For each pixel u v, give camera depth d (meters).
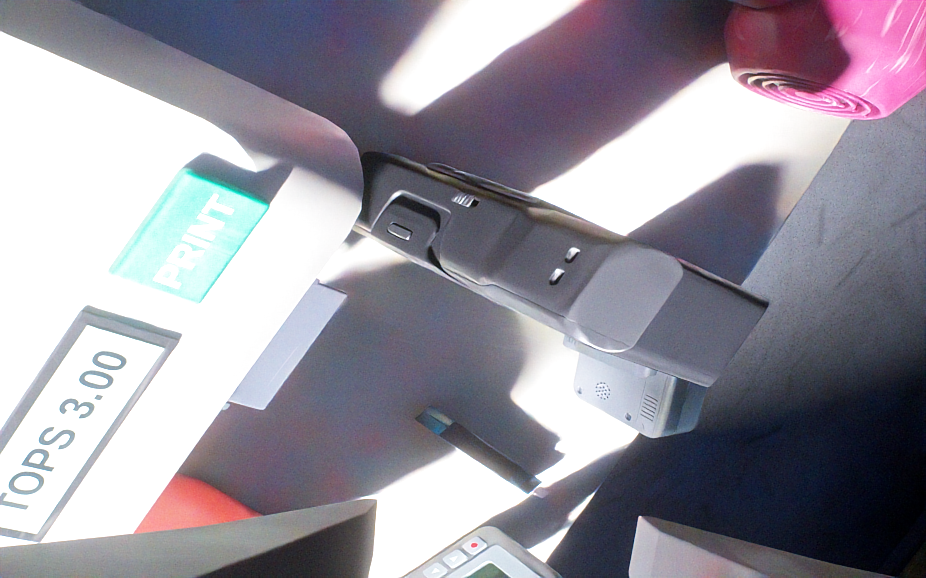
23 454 0.218
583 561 2.006
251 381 0.343
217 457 0.412
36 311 0.208
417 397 0.448
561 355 0.478
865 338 2.152
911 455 2.449
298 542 0.101
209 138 0.211
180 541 0.094
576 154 0.435
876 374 2.228
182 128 0.208
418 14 0.375
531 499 0.508
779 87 0.418
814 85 0.396
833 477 2.315
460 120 0.402
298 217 0.234
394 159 0.370
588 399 0.479
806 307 2.012
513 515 0.507
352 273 0.407
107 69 0.197
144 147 0.206
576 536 1.964
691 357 0.292
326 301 0.344
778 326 1.994
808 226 1.918
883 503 2.480
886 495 2.471
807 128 0.495
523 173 0.426
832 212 1.936
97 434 0.224
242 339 0.244
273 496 0.433
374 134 0.387
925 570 2.316
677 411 0.443
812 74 0.388
